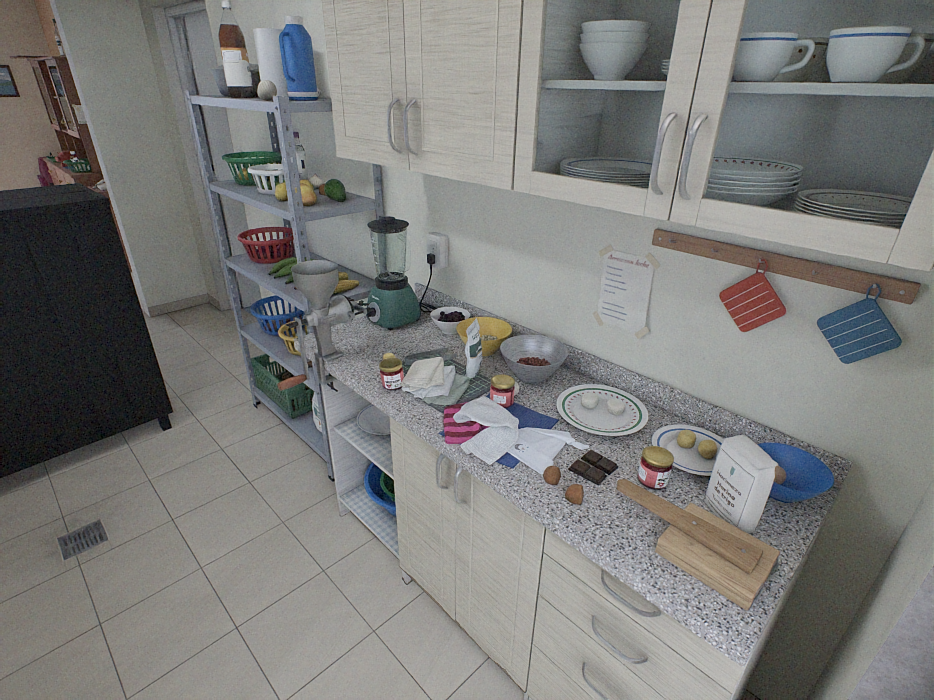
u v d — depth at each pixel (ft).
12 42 17.971
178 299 13.442
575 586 3.791
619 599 3.310
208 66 11.167
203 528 6.995
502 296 5.699
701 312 4.114
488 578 4.672
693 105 2.717
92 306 7.453
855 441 3.605
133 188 11.914
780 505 3.559
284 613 5.900
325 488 7.710
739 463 3.207
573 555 3.694
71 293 7.217
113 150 11.409
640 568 3.082
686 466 3.833
